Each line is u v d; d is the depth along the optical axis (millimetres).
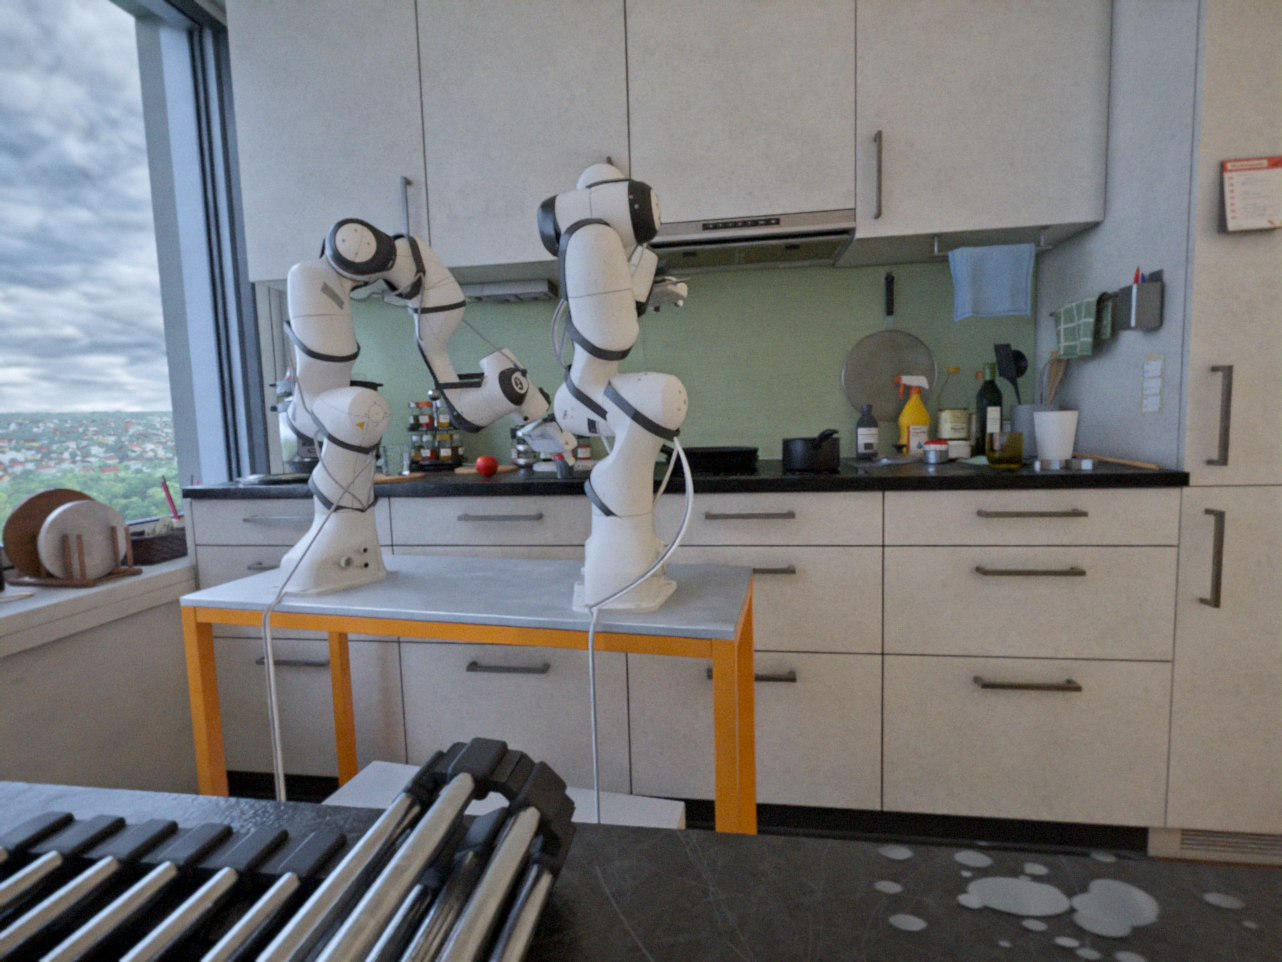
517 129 1697
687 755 1477
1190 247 1234
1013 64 1505
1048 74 1496
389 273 1203
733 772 887
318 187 1797
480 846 171
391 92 1739
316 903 133
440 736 1570
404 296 1211
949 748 1385
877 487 1336
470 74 1702
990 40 1507
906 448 1843
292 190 1810
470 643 1542
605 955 159
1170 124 1281
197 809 226
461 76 1706
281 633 1610
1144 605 1298
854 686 1403
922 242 1656
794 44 1575
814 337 1949
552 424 1406
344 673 1494
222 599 1106
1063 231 1593
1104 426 1524
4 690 1215
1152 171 1338
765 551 1404
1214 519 1239
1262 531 1252
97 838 200
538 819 166
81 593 1356
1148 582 1292
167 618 1569
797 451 1524
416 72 1723
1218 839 1367
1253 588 1264
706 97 1618
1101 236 1522
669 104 1633
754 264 1877
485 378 1331
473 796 166
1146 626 1301
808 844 198
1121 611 1305
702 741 1468
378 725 1593
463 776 168
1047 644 1333
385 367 2171
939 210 1559
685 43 1613
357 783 1346
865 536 1369
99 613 1381
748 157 1616
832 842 199
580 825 211
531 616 954
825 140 1585
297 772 1642
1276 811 1297
